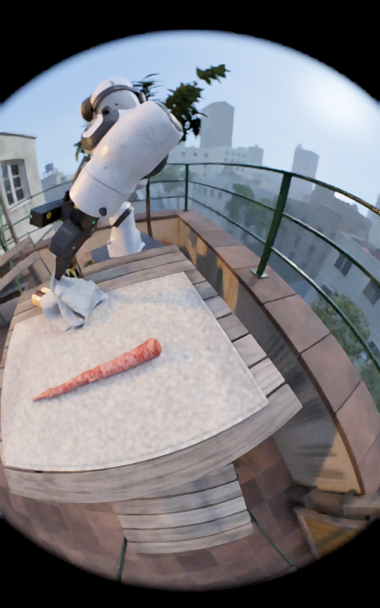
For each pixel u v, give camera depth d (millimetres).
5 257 483
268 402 221
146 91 262
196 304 359
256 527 300
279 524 278
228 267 826
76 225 196
